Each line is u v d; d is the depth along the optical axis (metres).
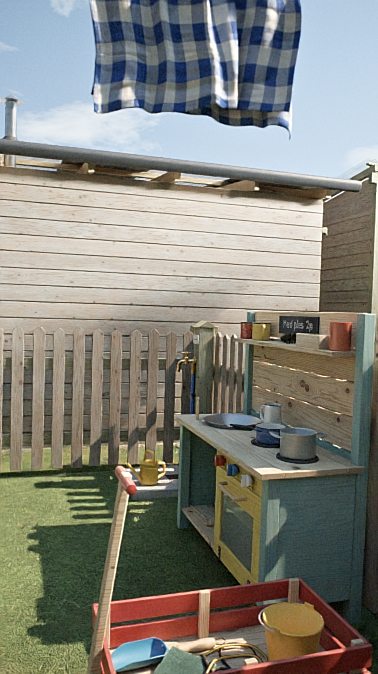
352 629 1.369
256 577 1.837
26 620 1.848
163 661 1.368
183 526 2.699
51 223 4.128
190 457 2.718
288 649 1.329
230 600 1.566
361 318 1.862
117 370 3.562
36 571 2.201
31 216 4.081
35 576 2.159
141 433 3.651
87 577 2.150
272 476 1.757
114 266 4.288
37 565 2.254
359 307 5.456
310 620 1.436
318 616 1.415
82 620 1.862
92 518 2.791
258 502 1.834
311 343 2.009
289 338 2.253
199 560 2.353
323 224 6.121
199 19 0.856
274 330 2.546
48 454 3.997
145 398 4.420
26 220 4.072
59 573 2.192
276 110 0.915
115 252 4.286
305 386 2.264
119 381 3.569
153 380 3.639
